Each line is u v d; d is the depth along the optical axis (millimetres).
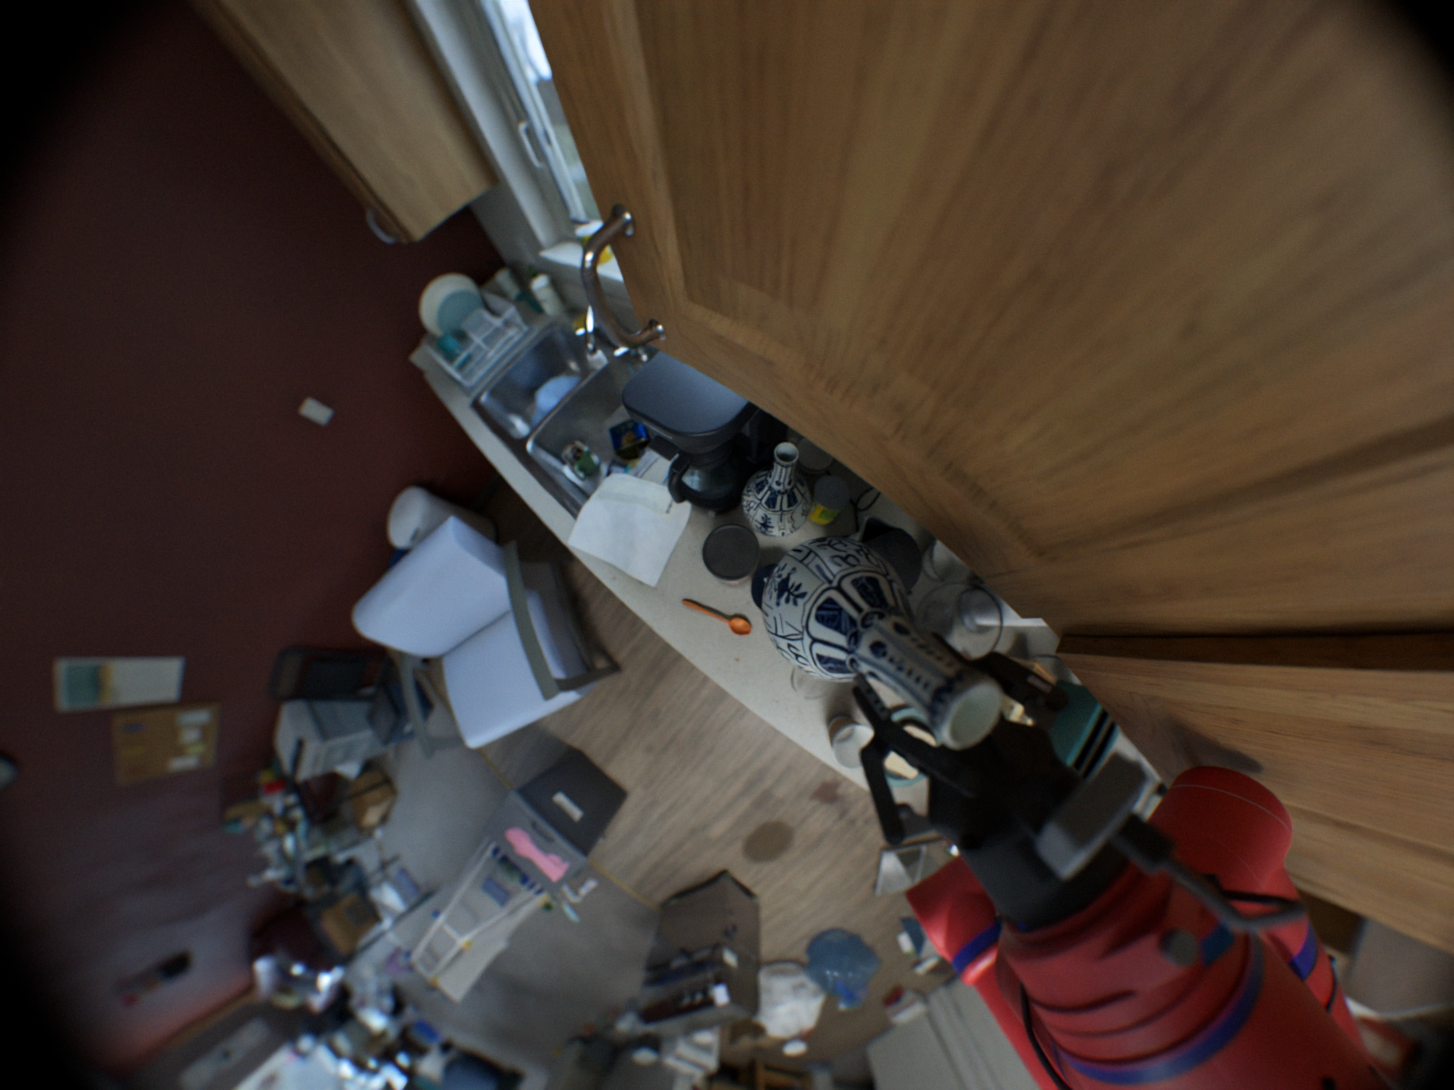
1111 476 82
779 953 1161
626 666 1510
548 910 1074
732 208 94
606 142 76
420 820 1236
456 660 1101
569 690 1010
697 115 57
